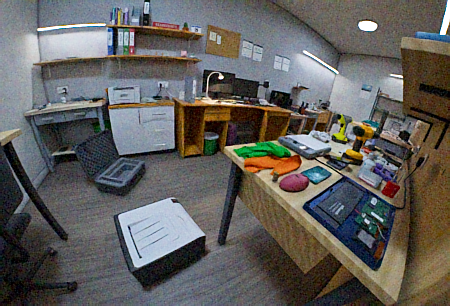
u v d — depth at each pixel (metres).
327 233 0.267
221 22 1.839
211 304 0.589
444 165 0.232
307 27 2.502
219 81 2.079
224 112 1.870
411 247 0.204
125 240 0.631
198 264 0.794
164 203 0.934
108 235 0.842
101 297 0.496
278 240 0.500
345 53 3.264
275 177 0.426
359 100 3.272
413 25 0.961
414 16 0.812
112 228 0.899
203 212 1.193
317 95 3.722
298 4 1.813
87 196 1.104
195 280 0.701
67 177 1.254
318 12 1.858
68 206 0.948
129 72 1.657
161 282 0.658
